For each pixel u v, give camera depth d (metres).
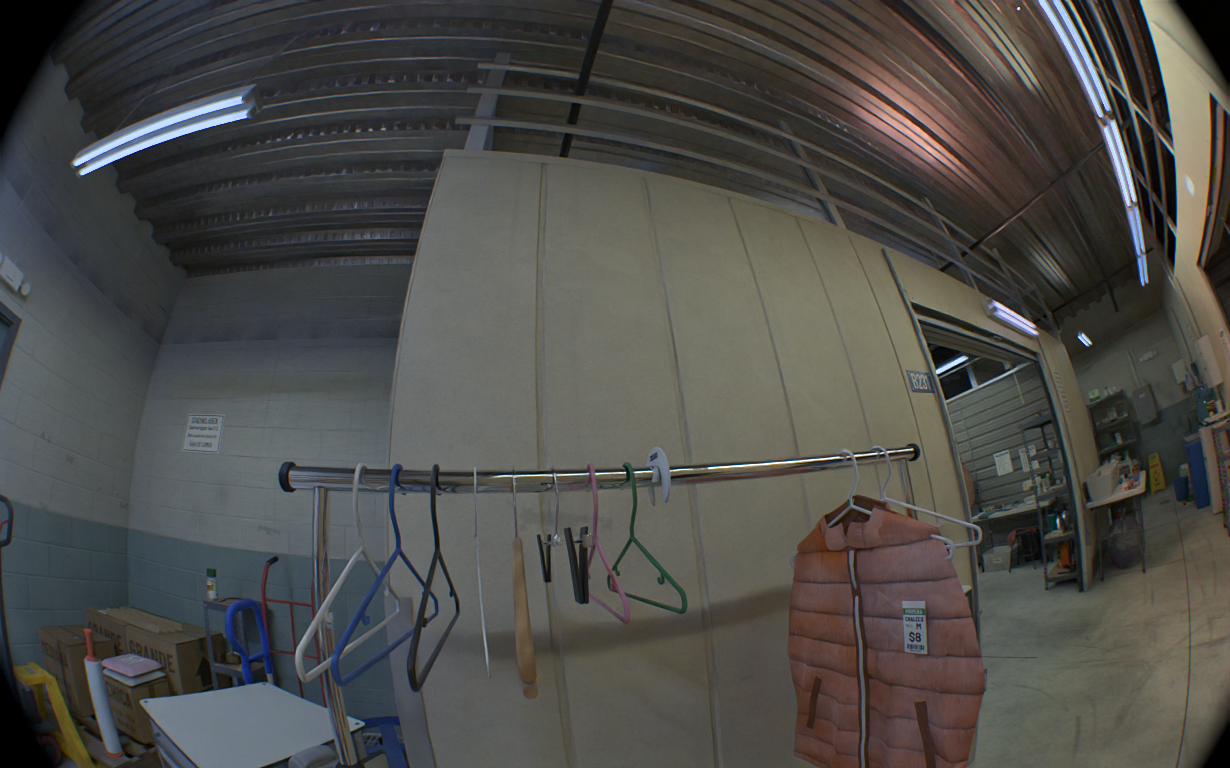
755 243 1.250
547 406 0.843
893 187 1.998
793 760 0.698
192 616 1.332
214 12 0.507
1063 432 2.039
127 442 1.366
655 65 1.500
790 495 0.950
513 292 0.912
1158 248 1.418
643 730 0.656
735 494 0.905
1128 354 3.027
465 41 1.233
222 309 2.039
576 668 0.673
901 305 1.457
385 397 2.310
